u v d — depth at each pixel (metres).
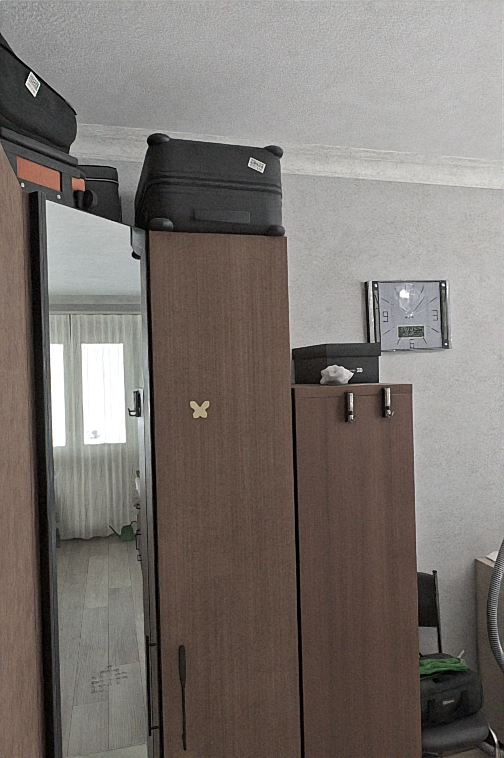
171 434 1.572
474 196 2.564
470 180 2.541
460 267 2.544
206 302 1.599
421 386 2.490
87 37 1.491
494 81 1.779
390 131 2.131
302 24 1.460
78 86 1.740
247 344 1.632
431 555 2.503
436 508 2.510
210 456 1.602
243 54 1.590
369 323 2.390
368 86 1.788
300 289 2.336
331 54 1.602
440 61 1.654
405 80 1.758
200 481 1.594
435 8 1.410
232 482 1.619
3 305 0.936
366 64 1.659
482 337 2.575
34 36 1.480
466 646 2.552
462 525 2.546
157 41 1.517
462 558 2.546
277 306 1.656
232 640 1.619
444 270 2.522
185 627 1.583
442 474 2.518
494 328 2.593
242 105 1.892
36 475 1.210
